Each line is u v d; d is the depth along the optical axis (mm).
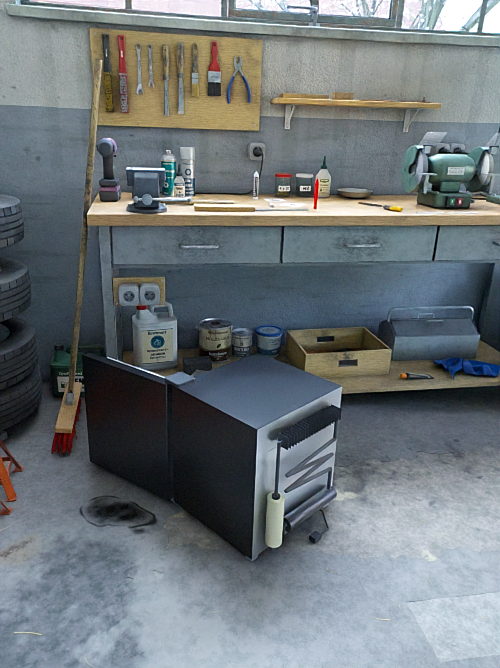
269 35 2333
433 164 2221
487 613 1497
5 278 2023
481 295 2959
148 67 2277
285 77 2401
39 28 2184
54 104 2283
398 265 2811
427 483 2024
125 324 2664
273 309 2775
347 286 2803
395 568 1630
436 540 1748
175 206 2094
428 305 2924
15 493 1875
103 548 1666
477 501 1939
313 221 2017
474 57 2517
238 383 1725
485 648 1398
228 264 2078
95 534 1721
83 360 1906
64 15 2155
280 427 1546
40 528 1740
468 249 2215
